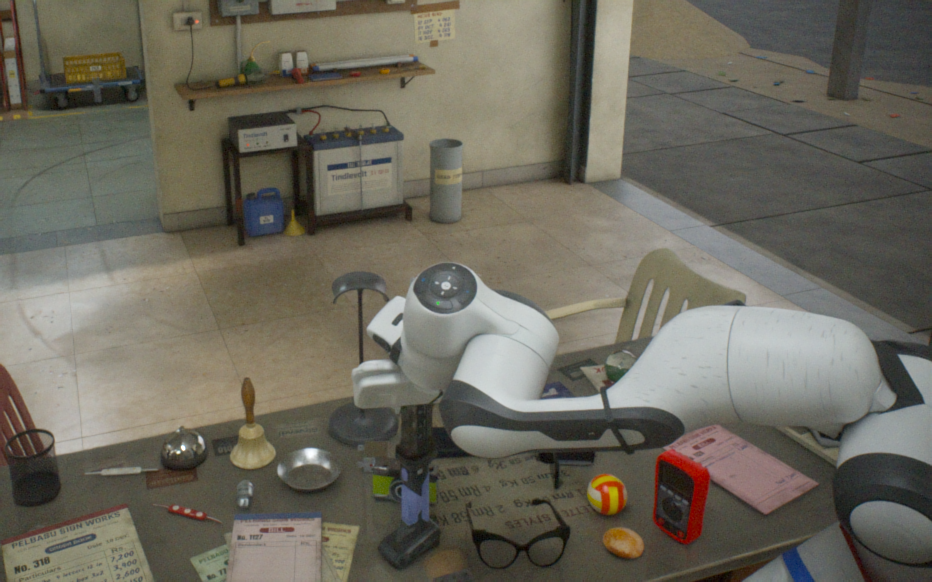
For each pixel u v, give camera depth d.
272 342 3.809
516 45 5.263
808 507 1.522
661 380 0.883
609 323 3.874
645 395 0.886
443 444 1.681
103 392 3.491
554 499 1.559
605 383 1.876
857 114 6.712
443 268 1.041
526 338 1.020
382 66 4.977
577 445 0.939
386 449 1.647
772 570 0.986
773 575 0.980
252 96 4.889
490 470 1.636
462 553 1.439
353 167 4.883
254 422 1.666
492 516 1.524
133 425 3.282
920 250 4.466
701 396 0.867
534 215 5.030
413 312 1.036
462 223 4.953
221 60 4.781
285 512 1.549
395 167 4.957
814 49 8.783
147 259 4.635
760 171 5.596
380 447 1.653
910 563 0.776
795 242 4.597
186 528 1.519
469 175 5.416
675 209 5.051
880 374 0.822
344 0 4.832
